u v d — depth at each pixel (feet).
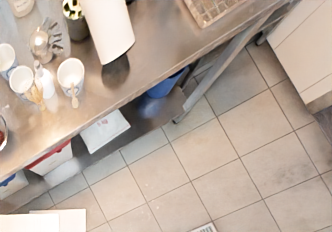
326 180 3.737
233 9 1.778
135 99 3.925
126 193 4.595
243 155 4.024
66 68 2.027
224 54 2.526
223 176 4.123
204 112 4.131
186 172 4.279
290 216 3.901
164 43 1.922
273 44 3.749
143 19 1.951
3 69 2.293
